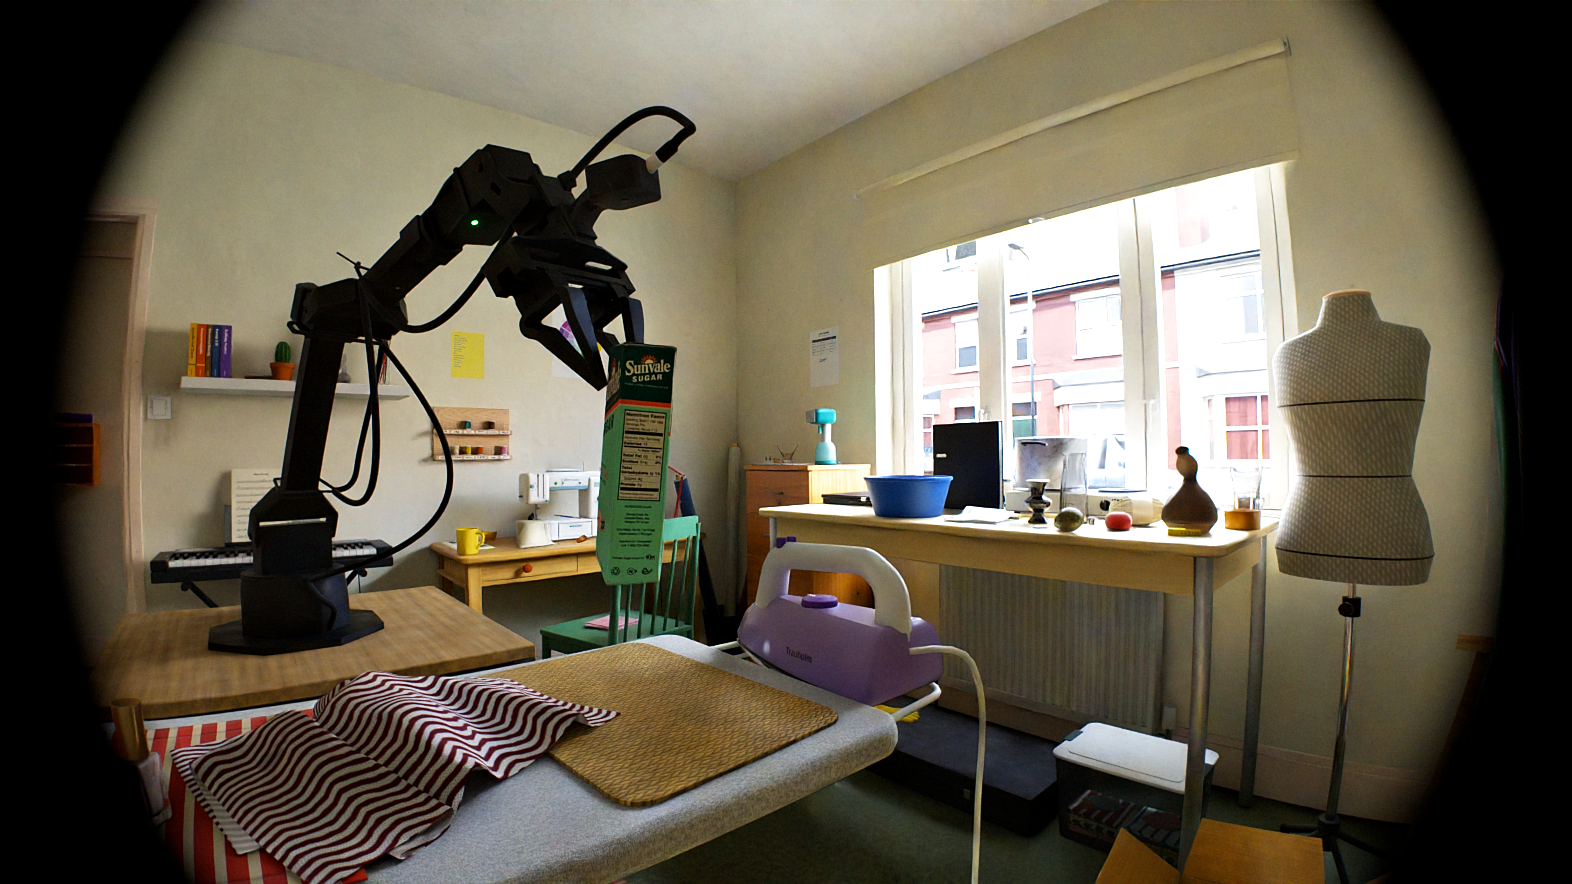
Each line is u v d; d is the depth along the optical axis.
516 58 2.571
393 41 2.367
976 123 2.663
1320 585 1.762
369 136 2.589
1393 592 1.612
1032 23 2.381
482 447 2.880
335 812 0.342
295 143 2.394
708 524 3.756
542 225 0.515
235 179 2.250
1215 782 1.943
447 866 0.322
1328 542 1.353
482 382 2.927
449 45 2.437
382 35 2.319
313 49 2.337
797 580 2.864
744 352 3.856
